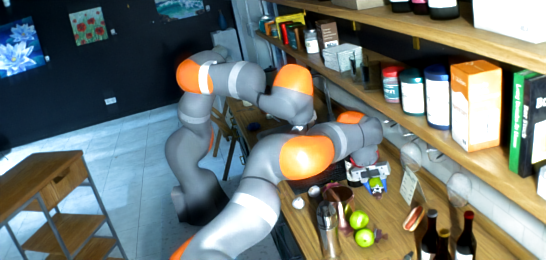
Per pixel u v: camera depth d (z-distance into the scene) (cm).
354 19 125.6
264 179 107.9
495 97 82.4
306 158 108.0
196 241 98.8
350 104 230.4
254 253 157.9
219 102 463.8
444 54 130.1
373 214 150.0
